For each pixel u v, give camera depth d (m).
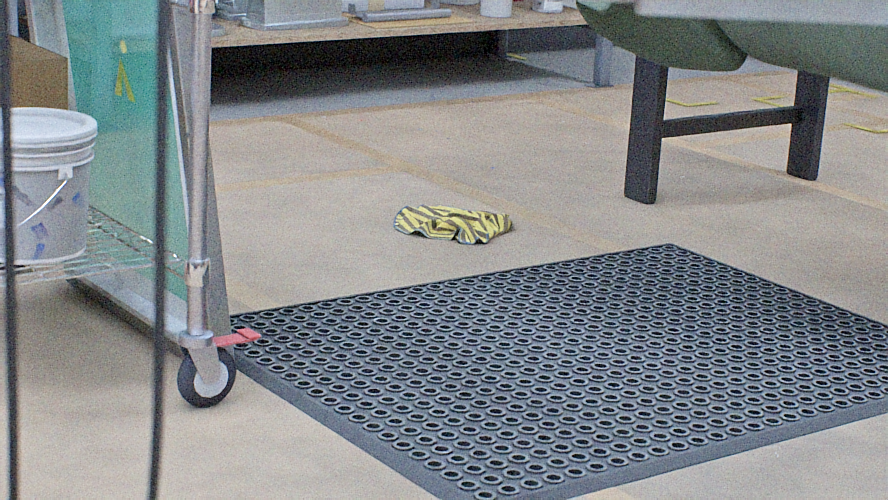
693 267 3.491
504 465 2.475
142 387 2.714
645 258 3.545
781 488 2.477
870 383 2.908
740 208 4.013
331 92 5.044
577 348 2.989
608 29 2.500
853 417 2.752
